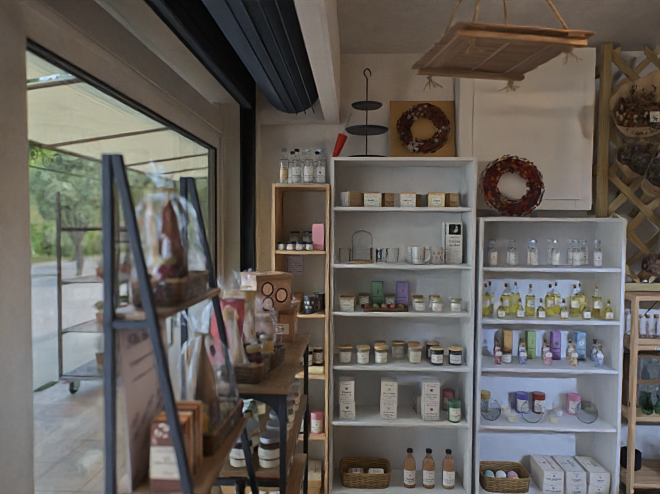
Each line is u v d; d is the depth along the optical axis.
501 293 2.886
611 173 2.703
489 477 2.697
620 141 2.694
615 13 2.320
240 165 2.766
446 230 2.749
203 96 2.429
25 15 1.132
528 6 2.250
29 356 1.154
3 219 1.049
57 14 1.243
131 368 1.076
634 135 2.557
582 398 2.890
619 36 2.594
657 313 2.860
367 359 2.700
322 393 2.961
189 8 1.714
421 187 2.880
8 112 1.061
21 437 1.113
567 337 2.880
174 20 1.588
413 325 2.915
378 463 2.908
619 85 2.690
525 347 2.852
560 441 2.906
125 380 1.046
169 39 1.861
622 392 2.775
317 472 2.794
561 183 2.716
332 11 1.825
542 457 2.834
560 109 2.700
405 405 2.936
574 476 2.666
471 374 2.637
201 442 1.175
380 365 2.687
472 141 2.734
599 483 2.662
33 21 1.160
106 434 1.020
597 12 2.310
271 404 1.543
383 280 2.911
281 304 2.048
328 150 2.901
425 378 2.777
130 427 1.058
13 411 1.085
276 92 2.329
